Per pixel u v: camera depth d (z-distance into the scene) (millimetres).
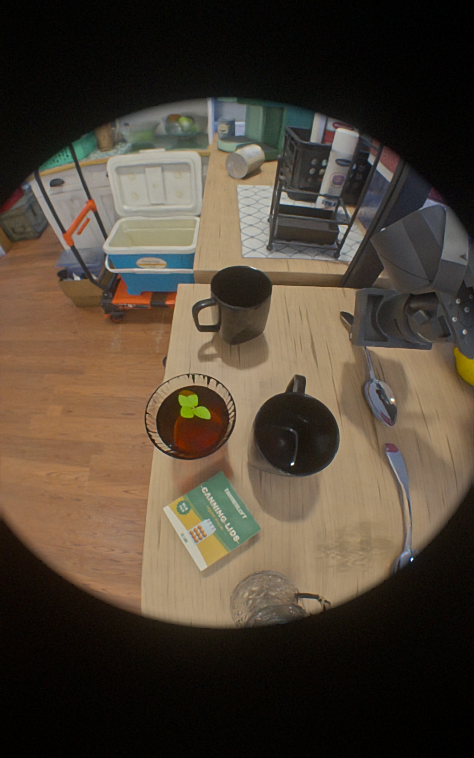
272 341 390
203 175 1138
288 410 282
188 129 1042
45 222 2082
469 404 336
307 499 279
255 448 222
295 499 279
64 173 1064
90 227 1392
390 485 284
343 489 284
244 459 302
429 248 159
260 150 657
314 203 611
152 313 1562
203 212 578
